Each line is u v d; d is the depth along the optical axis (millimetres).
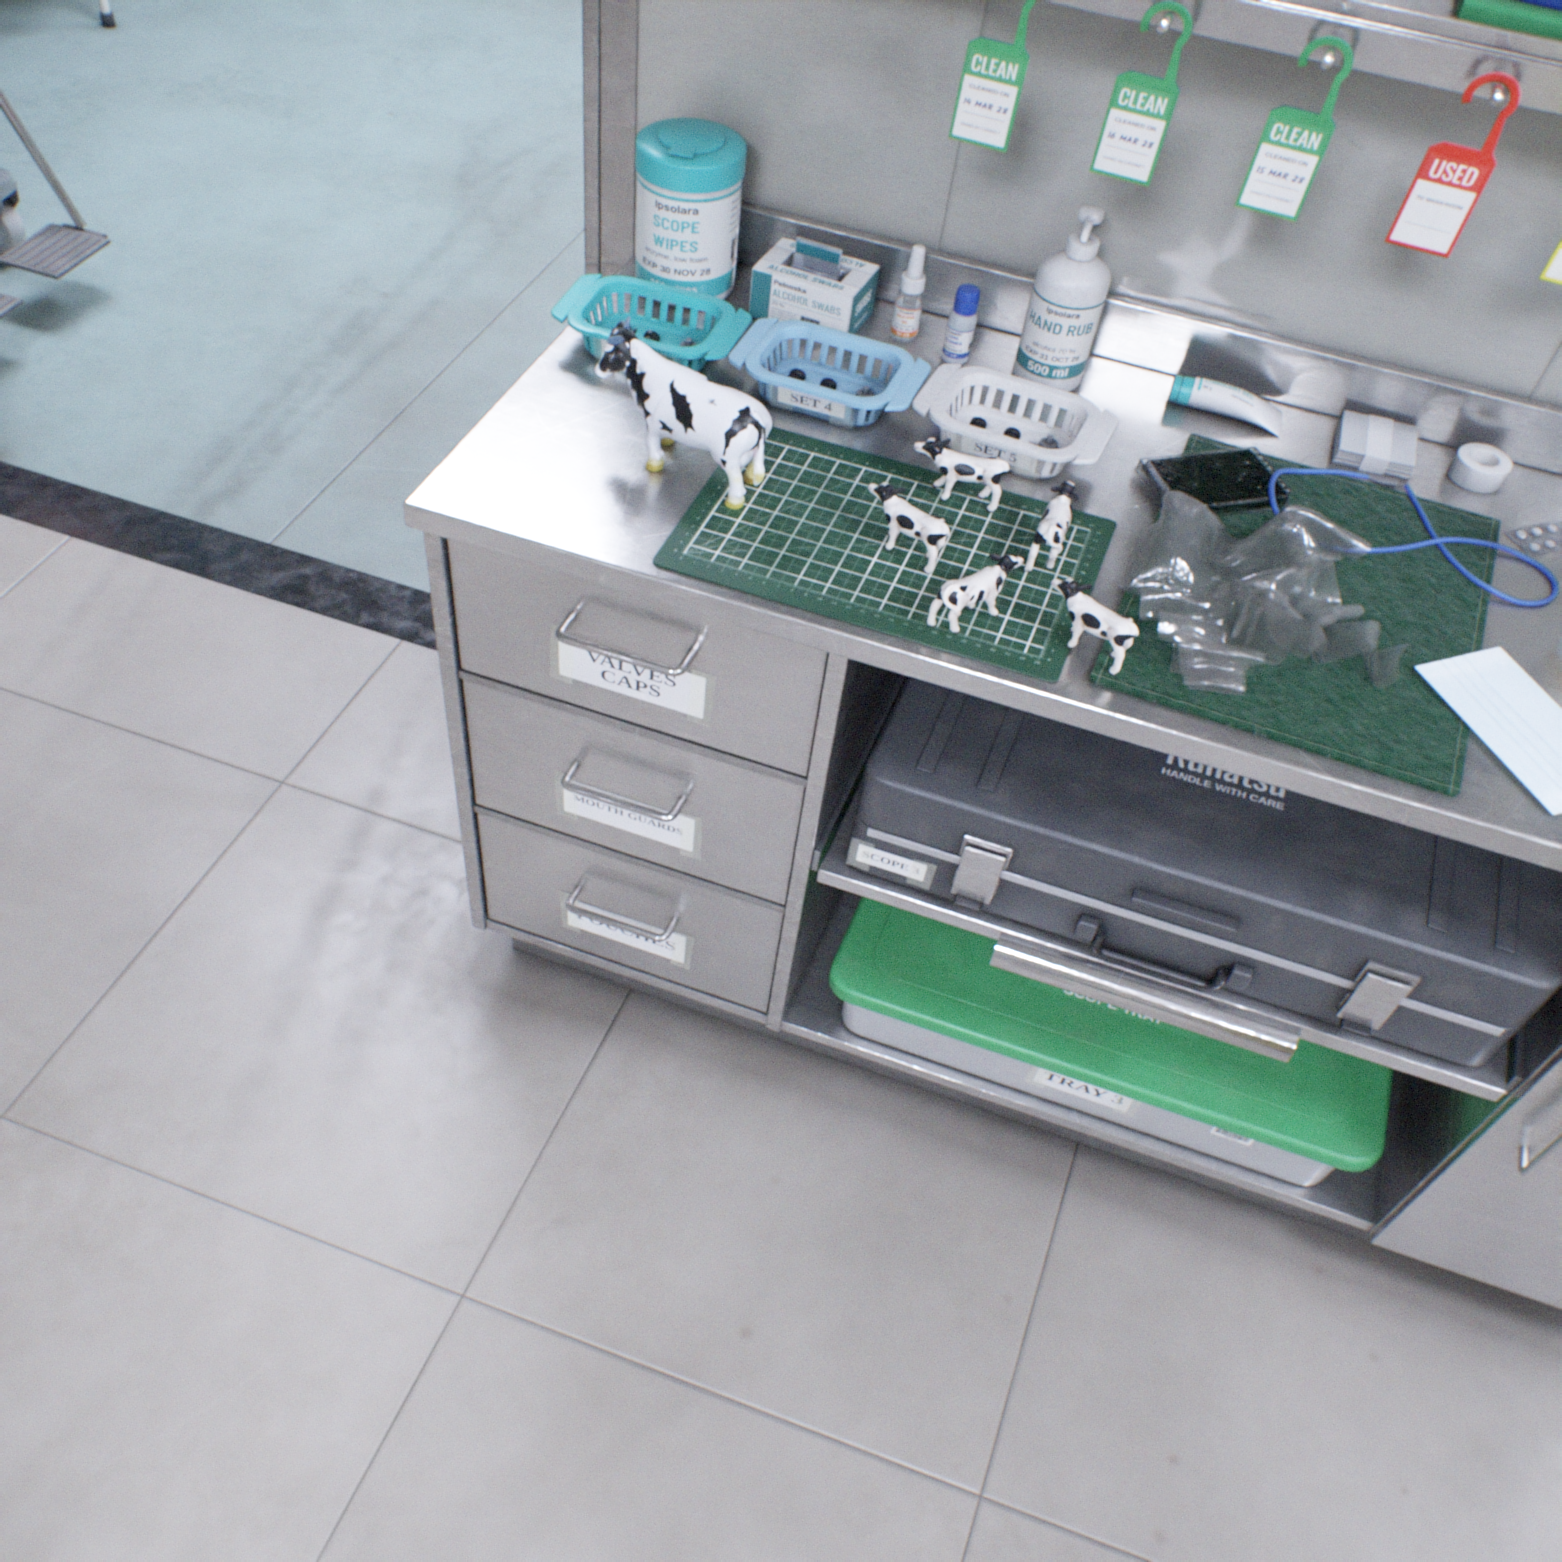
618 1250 1756
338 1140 1818
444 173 3404
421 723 2282
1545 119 1304
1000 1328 1733
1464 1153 1543
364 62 3740
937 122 1487
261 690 2299
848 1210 1814
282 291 3031
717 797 1558
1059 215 1515
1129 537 1396
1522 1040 1482
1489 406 1494
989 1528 1588
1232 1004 1490
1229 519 1420
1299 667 1290
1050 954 1515
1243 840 1424
